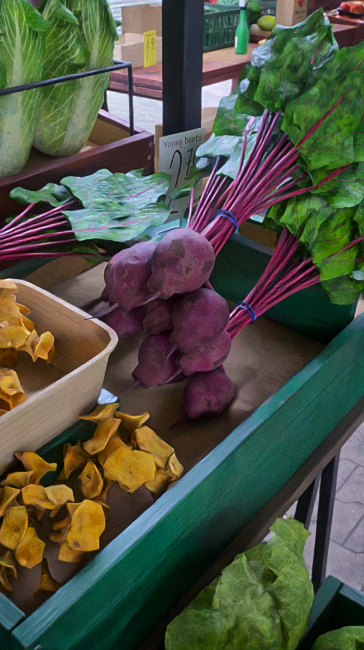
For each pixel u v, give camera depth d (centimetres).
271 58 72.3
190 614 56.5
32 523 58.2
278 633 57.4
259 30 338.9
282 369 79.1
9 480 53.8
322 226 73.9
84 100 102.4
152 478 55.0
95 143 117.6
